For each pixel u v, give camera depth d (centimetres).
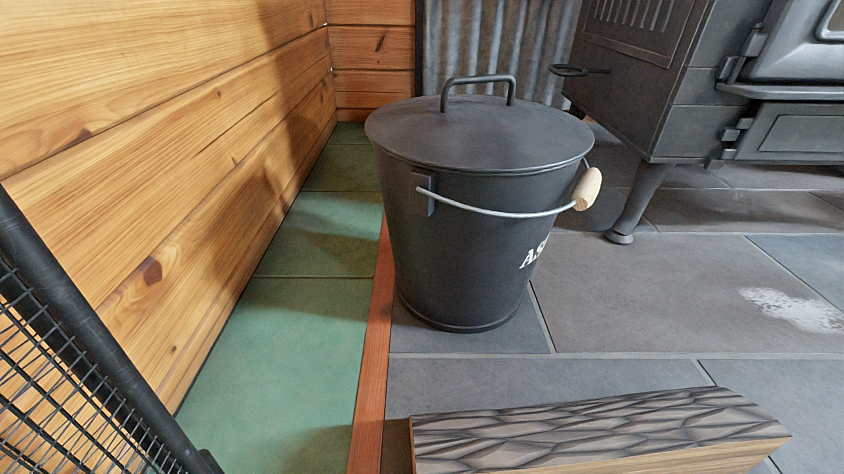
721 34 49.8
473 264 42.9
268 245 70.1
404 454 38.9
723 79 53.2
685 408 35.5
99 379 17.8
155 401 19.4
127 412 19.6
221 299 53.1
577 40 88.2
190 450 22.5
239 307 56.6
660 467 33.7
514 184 35.6
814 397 45.0
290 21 81.3
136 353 37.0
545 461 30.8
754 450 33.8
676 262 66.6
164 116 40.8
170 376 42.3
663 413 34.9
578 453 31.4
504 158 34.8
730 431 32.8
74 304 14.8
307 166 95.0
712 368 48.2
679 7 54.1
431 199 36.8
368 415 42.5
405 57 120.0
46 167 28.0
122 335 35.2
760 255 68.7
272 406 43.5
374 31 115.5
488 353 49.8
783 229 76.1
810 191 90.5
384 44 117.7
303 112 91.2
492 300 48.1
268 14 69.2
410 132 39.2
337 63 120.9
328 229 74.6
